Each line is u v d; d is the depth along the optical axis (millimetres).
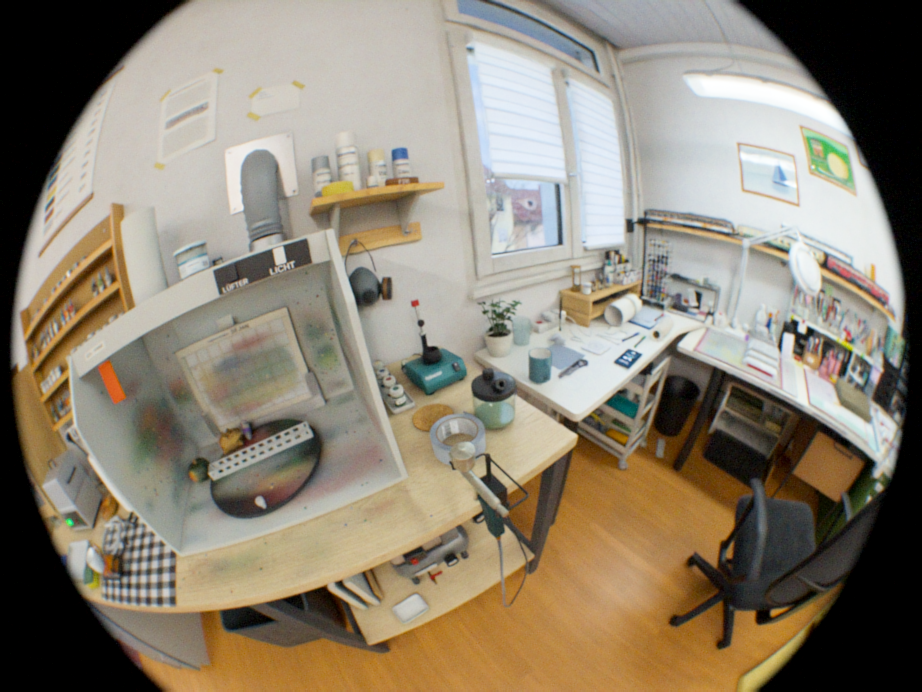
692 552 766
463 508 436
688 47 465
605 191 1239
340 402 738
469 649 652
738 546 412
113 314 361
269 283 574
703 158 980
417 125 715
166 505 300
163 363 449
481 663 590
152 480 289
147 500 244
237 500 395
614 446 1342
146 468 284
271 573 301
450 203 887
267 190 466
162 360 445
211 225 513
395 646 663
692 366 1603
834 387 426
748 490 882
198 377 508
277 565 318
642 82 985
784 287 819
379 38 486
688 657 312
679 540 854
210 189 468
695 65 568
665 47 598
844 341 392
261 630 442
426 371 743
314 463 499
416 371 750
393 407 714
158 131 253
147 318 227
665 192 1342
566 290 1293
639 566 824
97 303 278
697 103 772
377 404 419
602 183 1199
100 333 165
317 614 586
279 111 477
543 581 892
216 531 339
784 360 758
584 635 620
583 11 553
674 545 843
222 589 239
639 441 1375
